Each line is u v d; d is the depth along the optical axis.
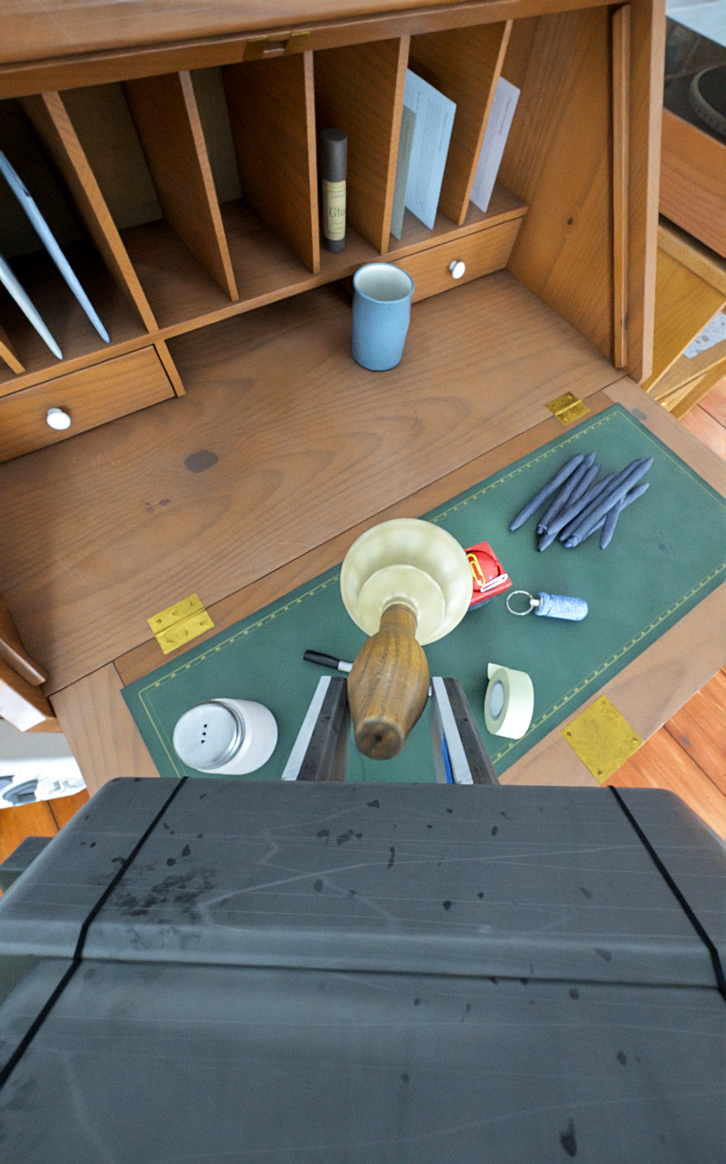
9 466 0.412
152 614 0.367
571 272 0.535
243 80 0.375
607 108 0.424
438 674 0.368
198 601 0.375
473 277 0.583
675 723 1.135
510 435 0.483
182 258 0.437
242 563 0.393
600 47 0.405
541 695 0.368
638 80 0.395
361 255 0.465
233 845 0.054
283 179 0.402
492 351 0.536
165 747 0.327
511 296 0.584
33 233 0.411
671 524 0.453
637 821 0.057
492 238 0.545
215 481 0.426
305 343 0.513
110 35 0.216
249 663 0.357
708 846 0.053
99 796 0.063
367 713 0.100
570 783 0.343
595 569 0.423
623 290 0.489
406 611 0.173
